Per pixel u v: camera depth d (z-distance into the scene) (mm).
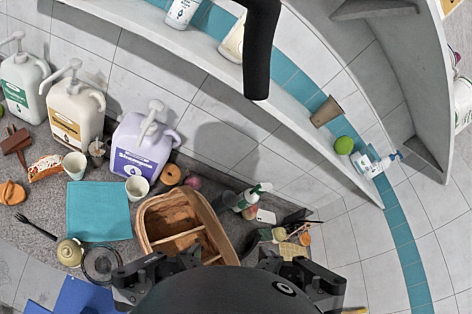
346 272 704
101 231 421
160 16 288
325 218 988
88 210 426
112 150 458
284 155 710
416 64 238
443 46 127
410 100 403
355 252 721
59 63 395
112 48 394
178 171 689
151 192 609
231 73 297
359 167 538
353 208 853
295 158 721
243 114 575
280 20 350
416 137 548
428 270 373
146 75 471
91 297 722
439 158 393
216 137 655
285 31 370
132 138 432
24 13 220
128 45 394
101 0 193
